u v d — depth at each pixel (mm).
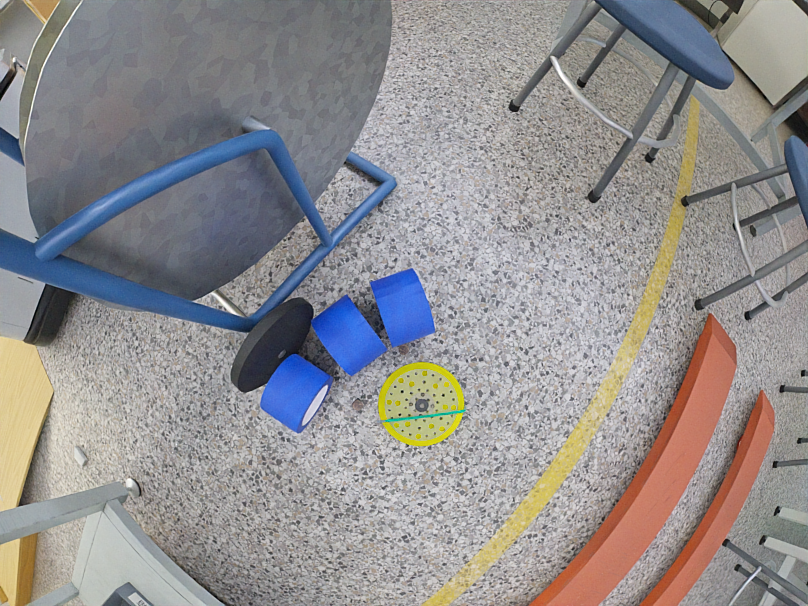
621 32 471
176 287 356
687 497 529
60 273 149
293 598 504
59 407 570
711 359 517
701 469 542
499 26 801
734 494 440
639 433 573
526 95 655
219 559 518
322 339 506
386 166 685
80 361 600
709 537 421
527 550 530
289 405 486
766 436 464
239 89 255
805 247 273
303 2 225
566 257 647
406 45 770
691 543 448
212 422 583
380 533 544
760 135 675
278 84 292
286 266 644
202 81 211
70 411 571
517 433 582
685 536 502
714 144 741
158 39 142
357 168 685
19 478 434
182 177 223
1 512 140
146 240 271
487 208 666
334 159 496
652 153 667
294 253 649
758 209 696
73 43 80
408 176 680
